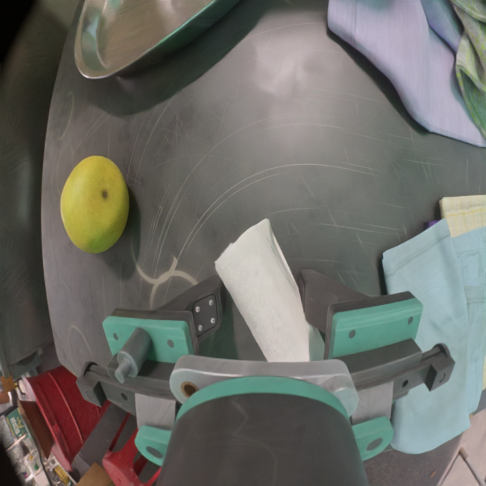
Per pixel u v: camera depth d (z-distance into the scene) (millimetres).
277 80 137
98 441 1343
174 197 157
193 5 135
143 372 63
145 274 168
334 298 101
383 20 109
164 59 148
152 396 61
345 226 140
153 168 158
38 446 361
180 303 102
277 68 136
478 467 759
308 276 127
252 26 134
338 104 132
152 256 165
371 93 127
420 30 90
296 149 140
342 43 125
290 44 132
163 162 156
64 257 191
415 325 65
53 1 344
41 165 625
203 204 154
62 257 192
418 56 97
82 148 172
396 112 125
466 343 101
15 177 458
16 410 2207
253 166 146
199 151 151
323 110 135
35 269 622
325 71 131
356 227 139
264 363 51
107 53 153
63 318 204
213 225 154
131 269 171
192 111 149
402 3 92
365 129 131
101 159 122
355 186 136
